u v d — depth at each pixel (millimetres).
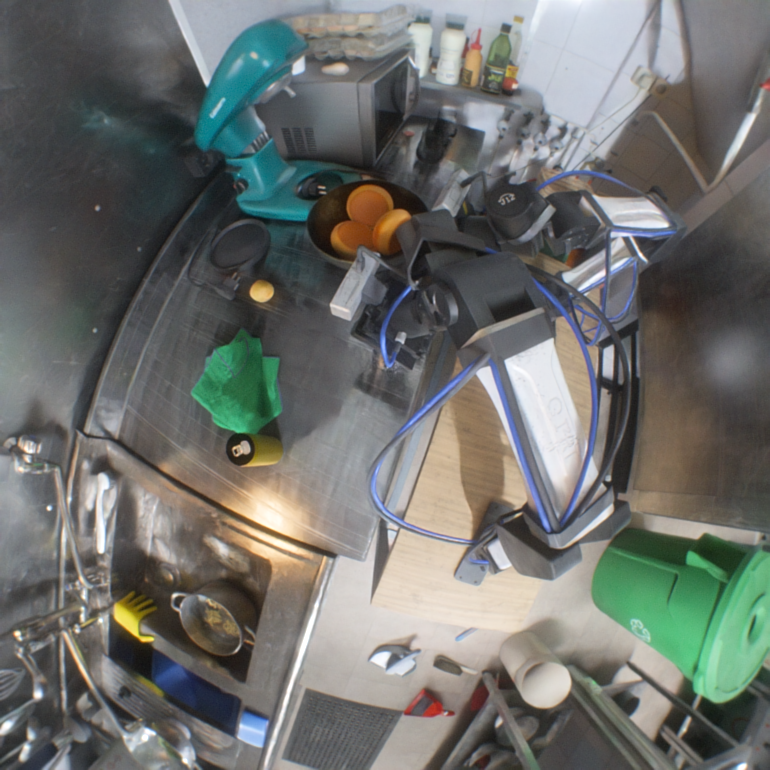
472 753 746
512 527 247
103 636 387
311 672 1069
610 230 279
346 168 629
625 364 176
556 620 1137
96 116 222
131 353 525
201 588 542
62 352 359
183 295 600
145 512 595
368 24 343
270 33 222
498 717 787
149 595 528
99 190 313
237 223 624
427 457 614
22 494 277
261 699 390
